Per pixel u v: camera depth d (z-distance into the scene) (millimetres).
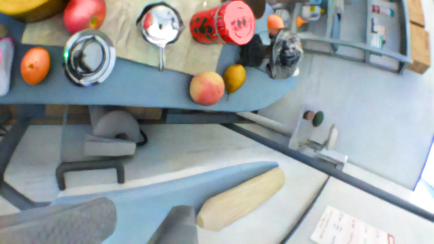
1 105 381
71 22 151
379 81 1183
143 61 313
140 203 203
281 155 1233
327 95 1592
